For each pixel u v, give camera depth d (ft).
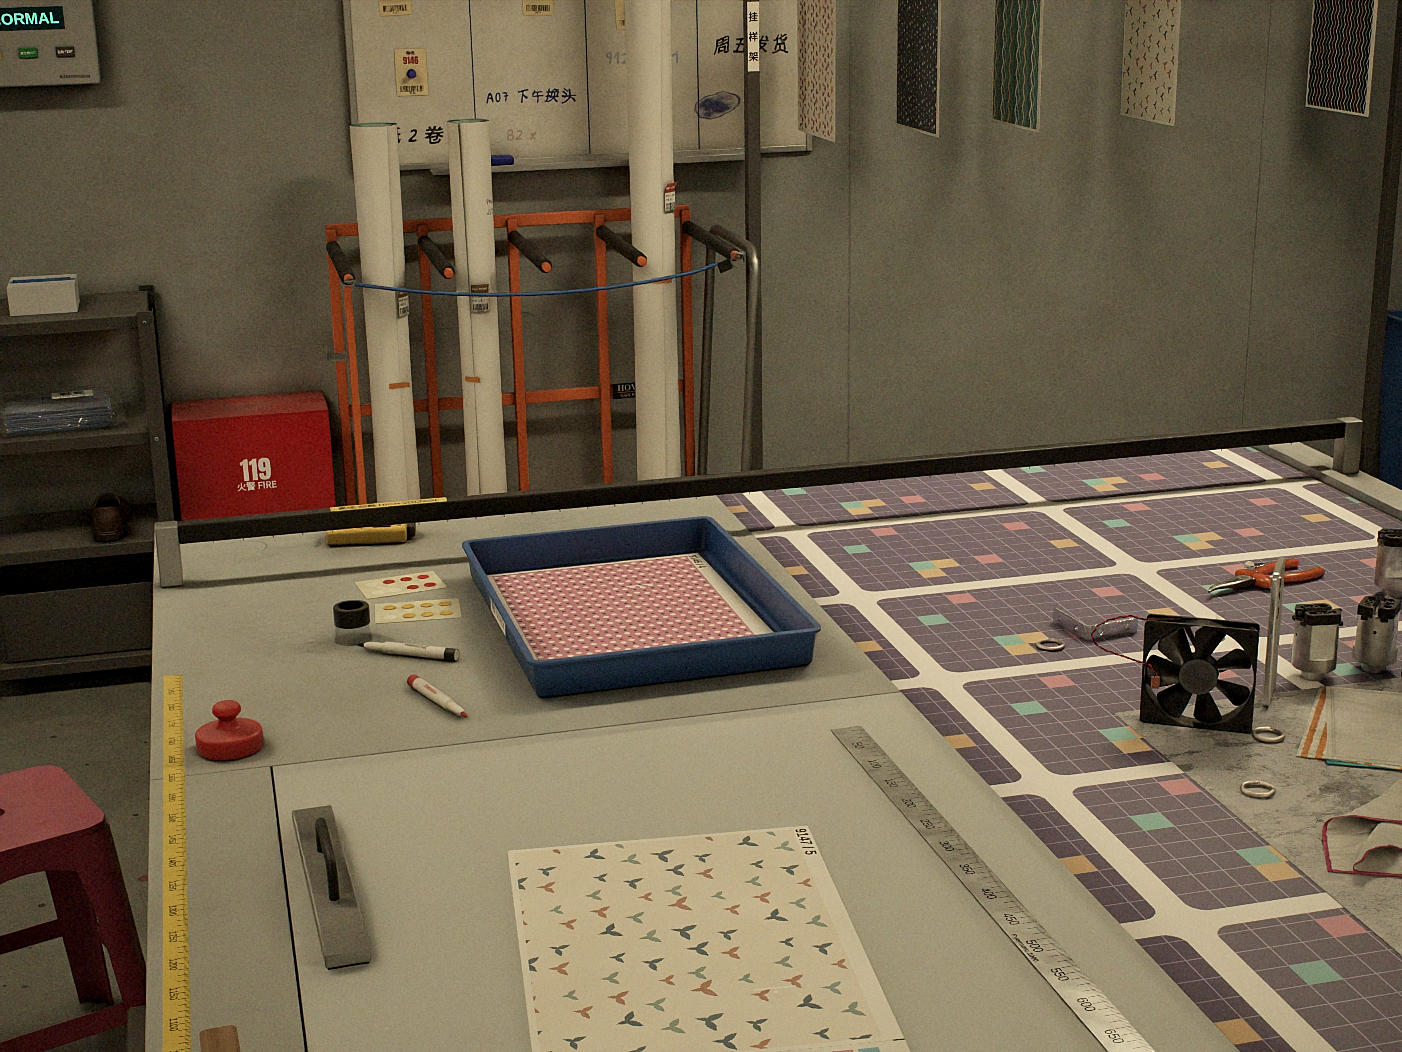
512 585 8.638
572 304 16.490
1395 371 18.124
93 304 14.947
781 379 17.159
